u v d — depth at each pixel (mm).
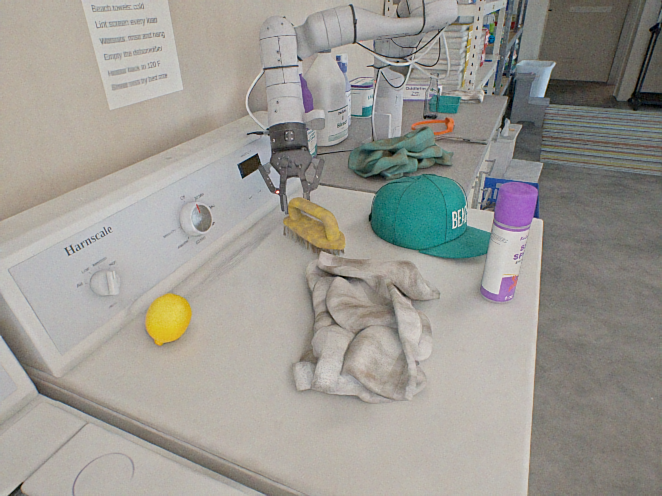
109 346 632
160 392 558
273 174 1020
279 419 519
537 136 4559
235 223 896
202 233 782
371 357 510
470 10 1953
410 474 457
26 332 550
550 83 6994
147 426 539
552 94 6262
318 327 594
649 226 2833
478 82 2388
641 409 1619
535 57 5728
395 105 1334
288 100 846
